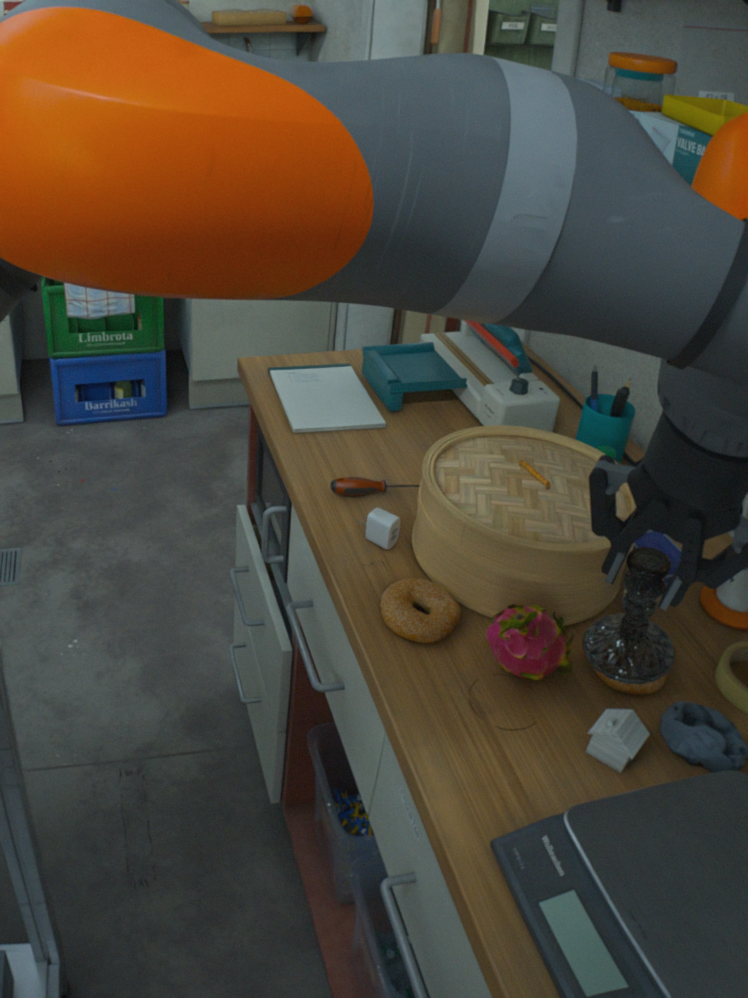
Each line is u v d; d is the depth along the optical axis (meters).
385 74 0.360
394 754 0.820
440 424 1.312
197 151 0.318
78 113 0.311
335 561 1.023
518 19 2.888
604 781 0.728
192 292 0.361
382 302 0.413
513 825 0.695
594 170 0.367
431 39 2.325
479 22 2.296
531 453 1.021
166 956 1.338
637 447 1.245
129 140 0.313
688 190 0.365
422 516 0.990
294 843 1.434
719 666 0.826
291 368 1.468
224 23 2.744
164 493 2.566
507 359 1.292
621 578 0.966
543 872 0.627
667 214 0.365
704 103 0.899
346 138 0.340
